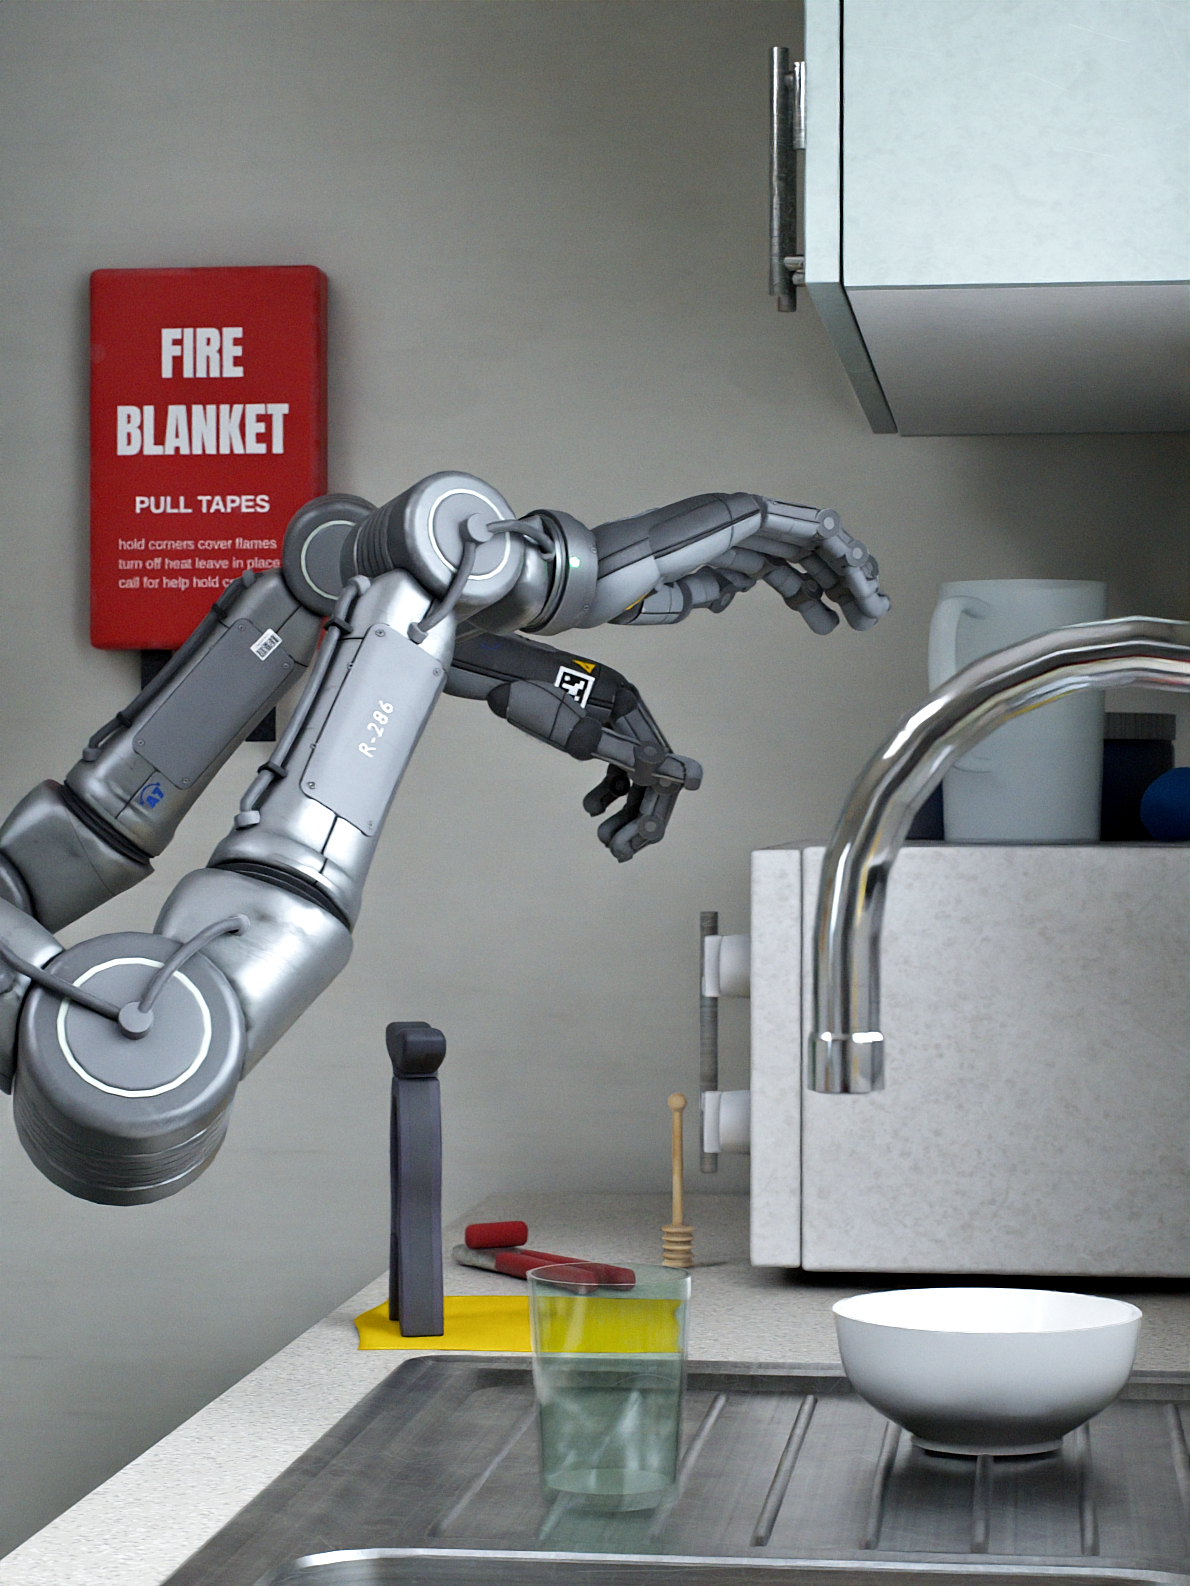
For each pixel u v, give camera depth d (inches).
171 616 105.39
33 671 107.61
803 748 104.62
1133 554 103.32
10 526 107.66
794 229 87.33
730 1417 68.42
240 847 66.19
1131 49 69.80
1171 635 44.90
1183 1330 78.39
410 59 105.93
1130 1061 83.23
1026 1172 83.57
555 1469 63.20
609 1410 69.18
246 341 105.02
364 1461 62.62
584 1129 105.57
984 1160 83.69
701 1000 89.93
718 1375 71.94
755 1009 84.41
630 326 105.16
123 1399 107.47
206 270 105.20
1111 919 83.26
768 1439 66.12
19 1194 107.83
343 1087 106.50
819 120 70.66
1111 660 44.94
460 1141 106.06
